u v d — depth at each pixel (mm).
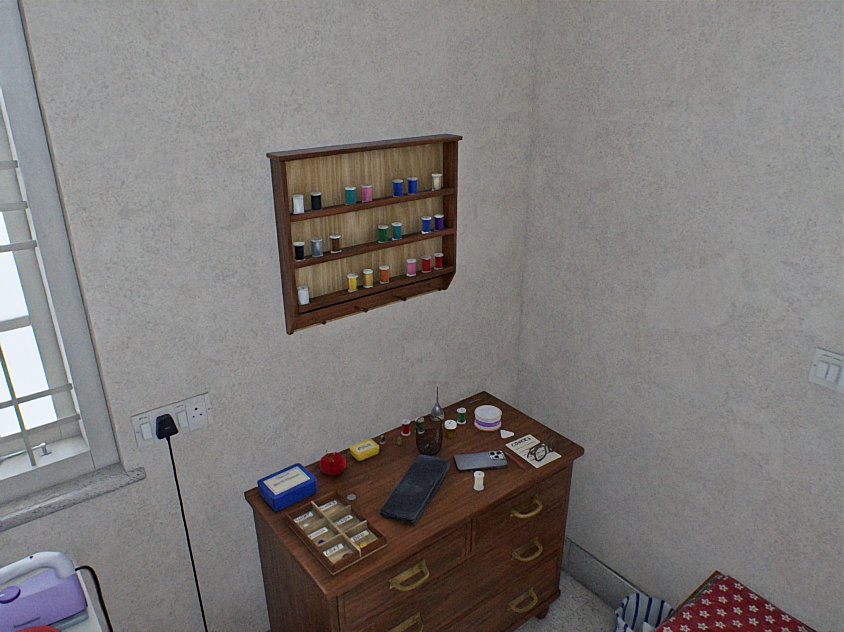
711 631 1595
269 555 1748
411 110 1704
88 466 1505
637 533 2074
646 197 1744
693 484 1853
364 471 1812
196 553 1717
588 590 2316
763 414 1627
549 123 1946
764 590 1747
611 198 1836
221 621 1846
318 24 1468
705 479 1815
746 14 1419
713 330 1682
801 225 1441
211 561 1756
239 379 1633
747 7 1413
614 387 2002
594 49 1755
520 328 2279
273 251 1580
